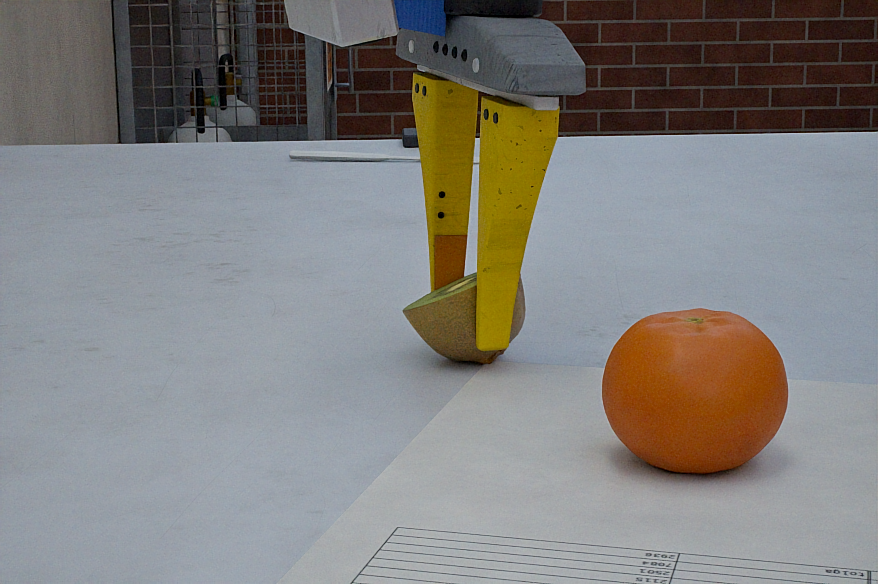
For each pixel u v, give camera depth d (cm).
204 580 44.1
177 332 73.5
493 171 60.9
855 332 72.0
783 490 50.9
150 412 60.6
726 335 51.6
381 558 45.5
